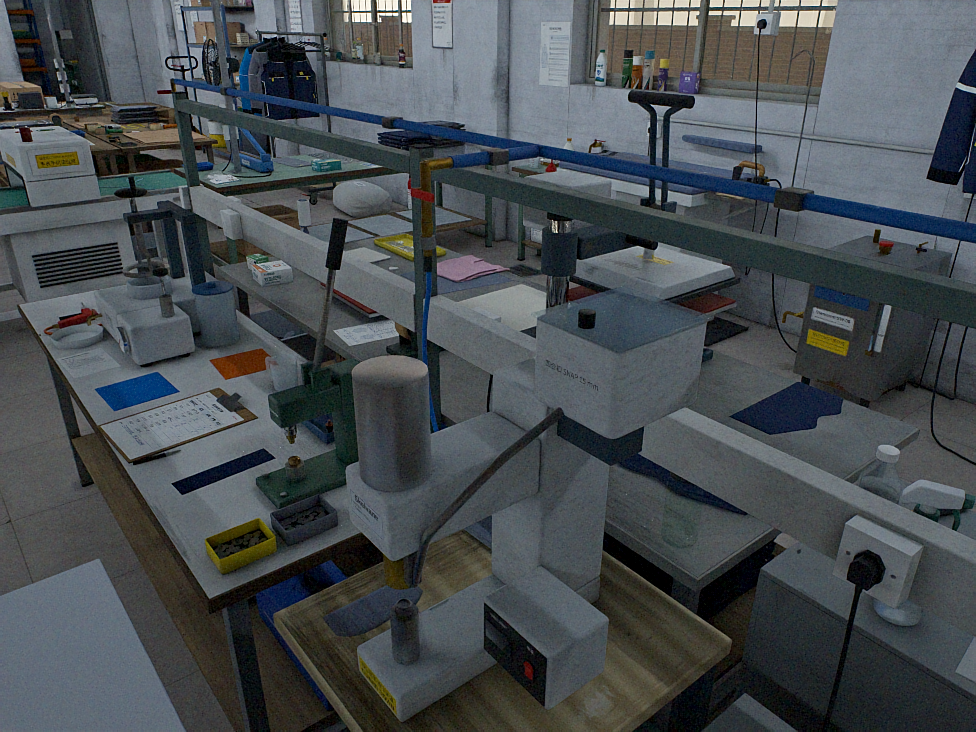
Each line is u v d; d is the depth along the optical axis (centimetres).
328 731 169.7
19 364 395.4
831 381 354.2
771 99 426.1
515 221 609.0
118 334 215.5
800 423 188.2
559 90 532.5
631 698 105.8
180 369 215.6
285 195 774.7
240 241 501.2
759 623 134.6
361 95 743.9
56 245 414.6
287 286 282.7
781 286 435.8
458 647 107.7
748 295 454.9
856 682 121.6
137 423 186.1
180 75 1130.6
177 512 153.3
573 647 95.9
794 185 413.2
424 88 658.3
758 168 375.8
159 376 211.2
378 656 106.1
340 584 126.7
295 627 117.7
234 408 192.4
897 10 350.4
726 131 437.2
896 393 369.0
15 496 286.6
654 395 86.2
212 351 227.4
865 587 95.7
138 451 174.1
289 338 347.0
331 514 147.3
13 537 264.0
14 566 250.1
